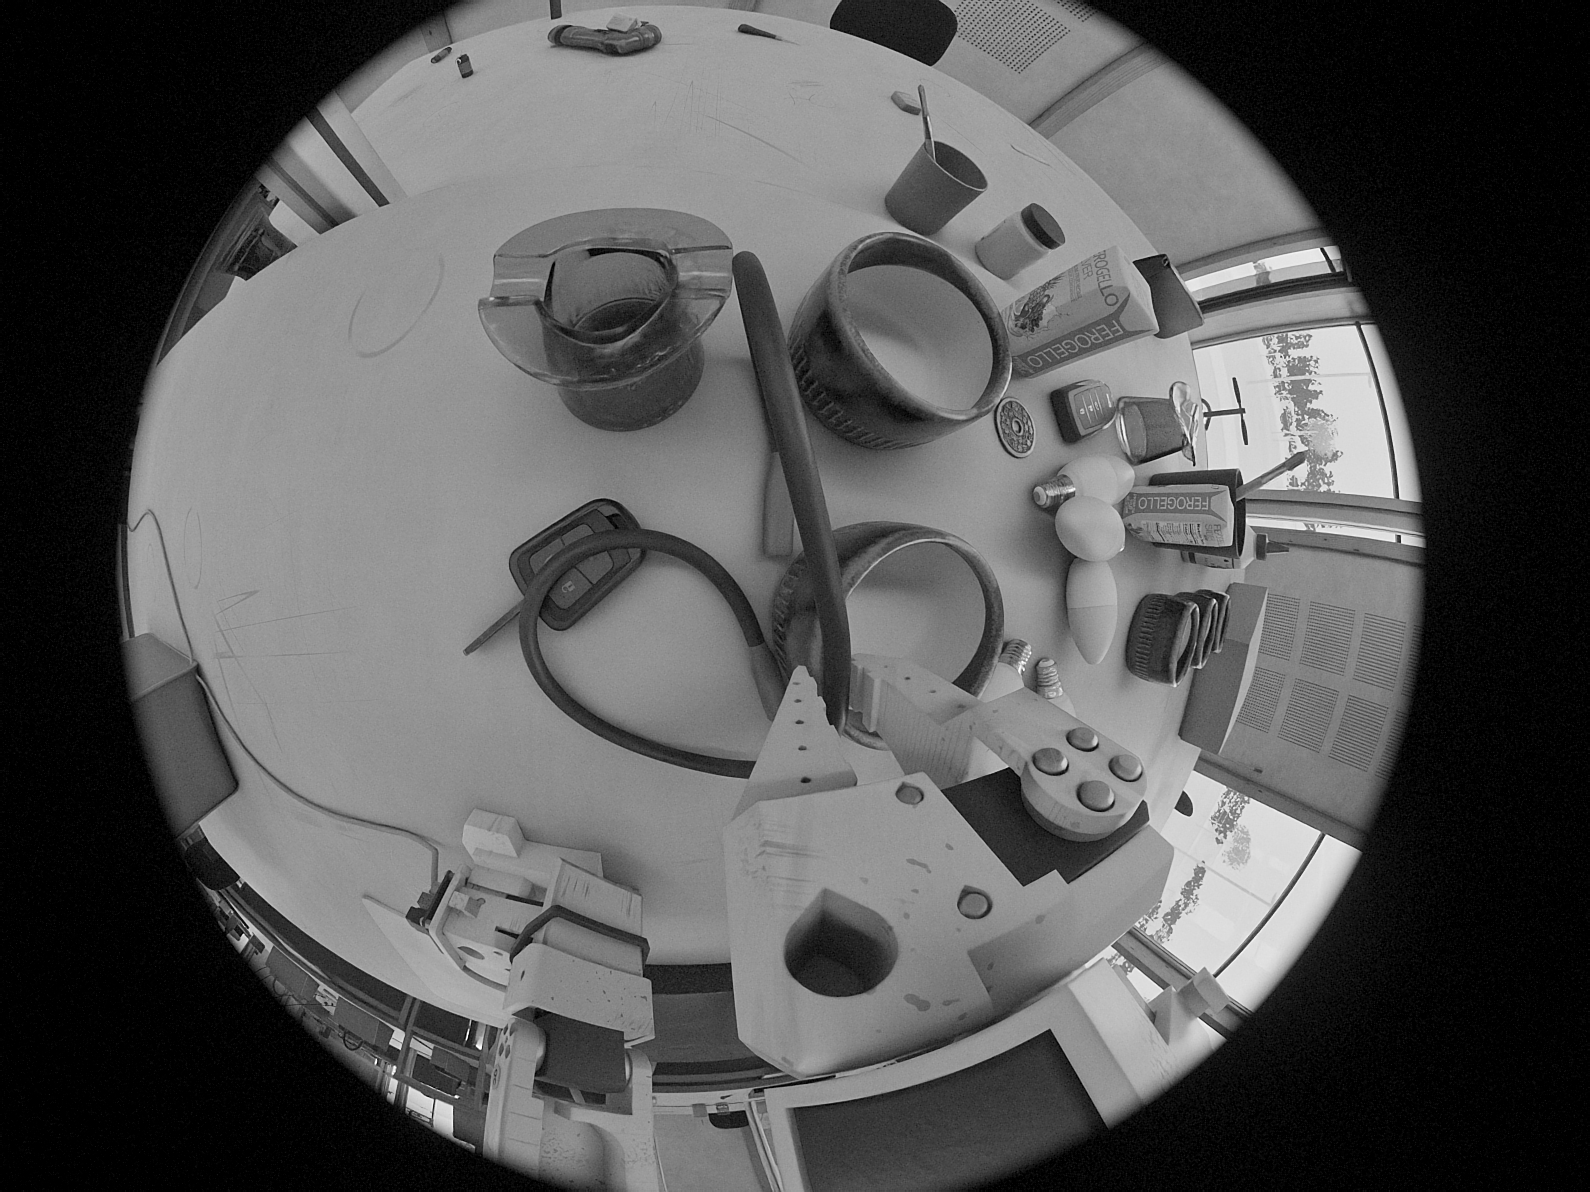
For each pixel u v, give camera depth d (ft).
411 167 0.431
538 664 0.443
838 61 0.753
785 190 0.469
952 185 0.703
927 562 0.553
